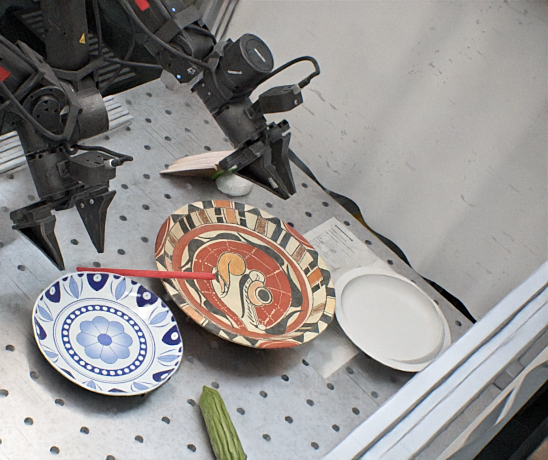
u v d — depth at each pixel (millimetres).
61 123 1314
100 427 1329
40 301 1396
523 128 1543
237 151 1417
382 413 717
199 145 1791
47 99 1270
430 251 1726
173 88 1865
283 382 1488
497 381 1630
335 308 1581
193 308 1442
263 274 1564
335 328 1599
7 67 1216
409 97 1676
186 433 1369
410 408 731
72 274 1443
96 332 1416
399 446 702
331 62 1749
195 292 1491
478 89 1579
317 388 1502
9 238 1496
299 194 1794
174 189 1691
